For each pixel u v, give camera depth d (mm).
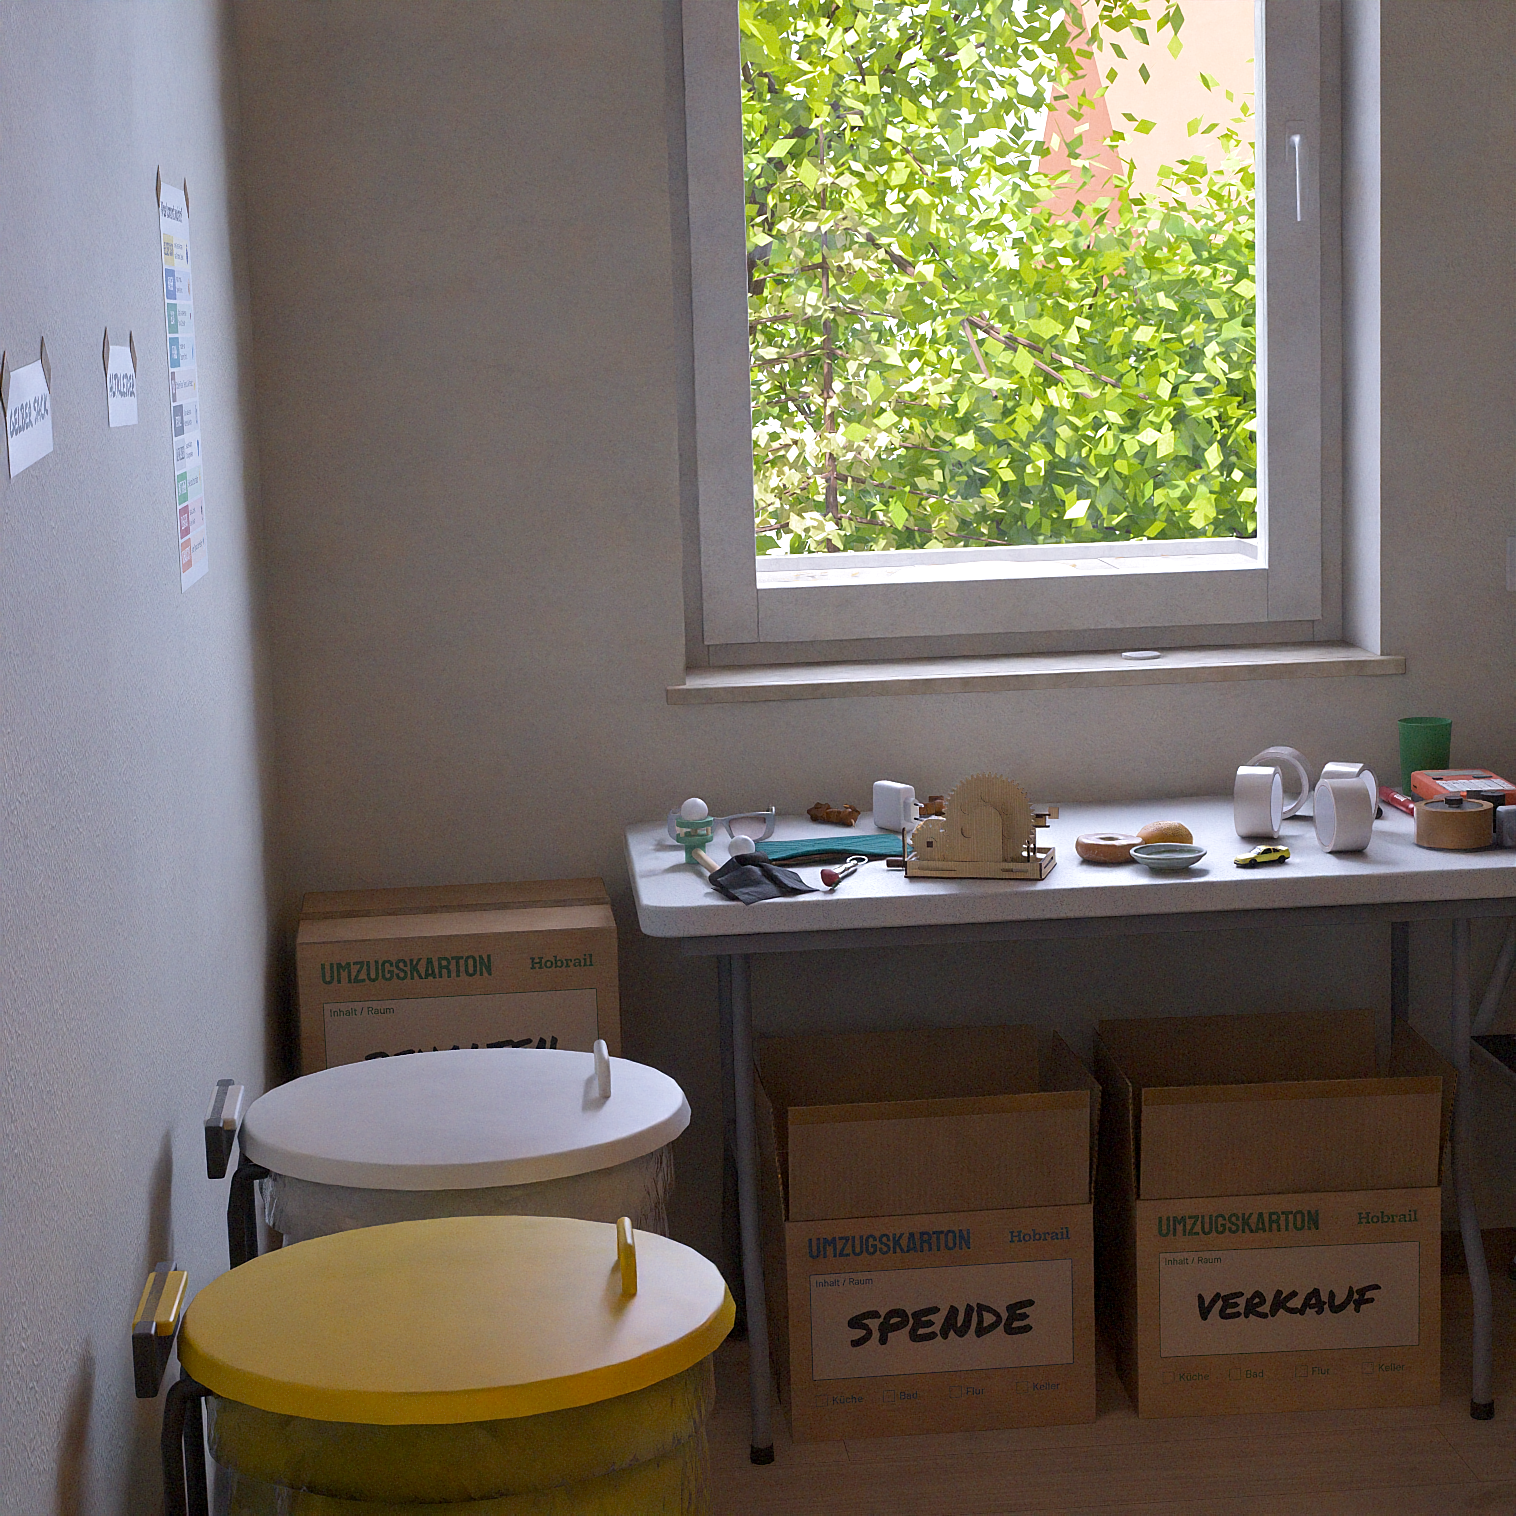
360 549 4339
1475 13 4347
